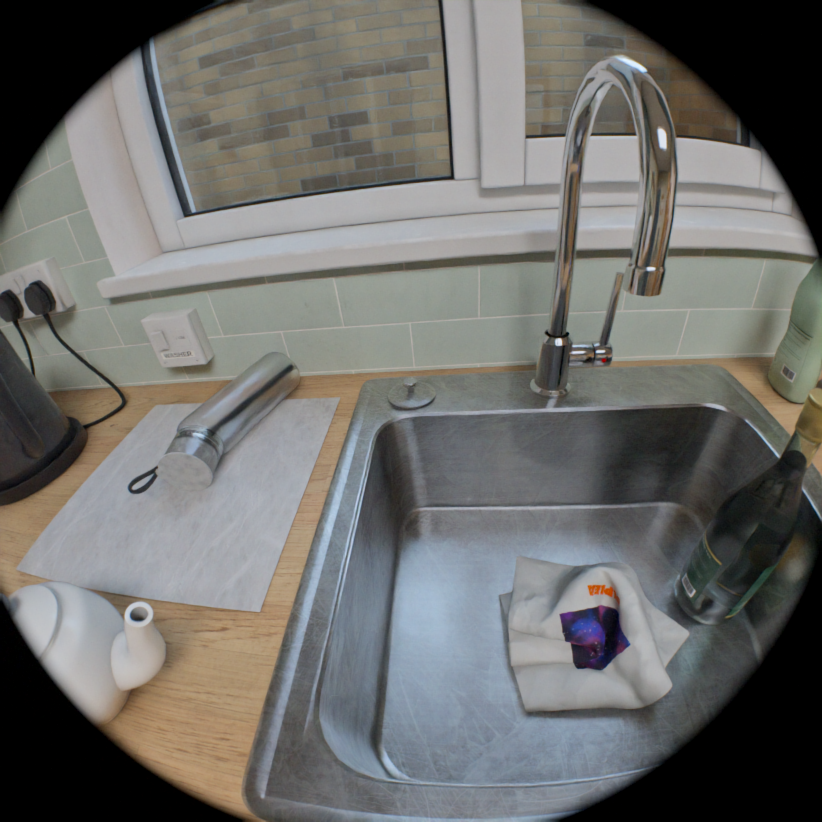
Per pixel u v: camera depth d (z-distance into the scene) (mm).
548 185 543
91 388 691
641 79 199
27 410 445
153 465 476
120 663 223
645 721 326
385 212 589
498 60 441
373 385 576
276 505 401
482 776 313
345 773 207
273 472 443
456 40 447
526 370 567
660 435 484
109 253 537
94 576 342
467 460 536
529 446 513
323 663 268
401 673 403
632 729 323
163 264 559
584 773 299
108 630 234
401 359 596
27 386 452
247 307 567
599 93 273
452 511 581
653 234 219
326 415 526
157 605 316
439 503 585
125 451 508
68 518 410
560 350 463
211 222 616
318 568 333
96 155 493
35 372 682
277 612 305
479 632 431
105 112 492
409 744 344
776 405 436
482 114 482
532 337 555
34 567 351
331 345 592
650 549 485
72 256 536
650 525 515
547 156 503
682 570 419
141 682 230
